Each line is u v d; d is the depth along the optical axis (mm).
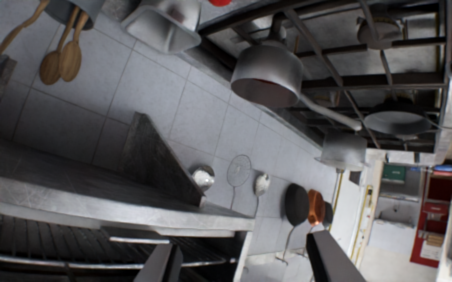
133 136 637
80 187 253
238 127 950
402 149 1152
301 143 1327
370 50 859
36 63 458
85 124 554
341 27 794
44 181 215
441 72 506
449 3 289
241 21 543
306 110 1009
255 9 519
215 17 582
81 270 460
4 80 403
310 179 1445
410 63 833
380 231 4486
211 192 867
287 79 596
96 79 566
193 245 465
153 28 599
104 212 240
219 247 447
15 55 422
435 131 782
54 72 457
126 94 627
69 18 453
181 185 435
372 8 491
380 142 1263
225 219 374
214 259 417
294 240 1365
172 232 328
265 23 910
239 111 949
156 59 684
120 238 239
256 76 593
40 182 204
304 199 1257
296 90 619
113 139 609
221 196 904
